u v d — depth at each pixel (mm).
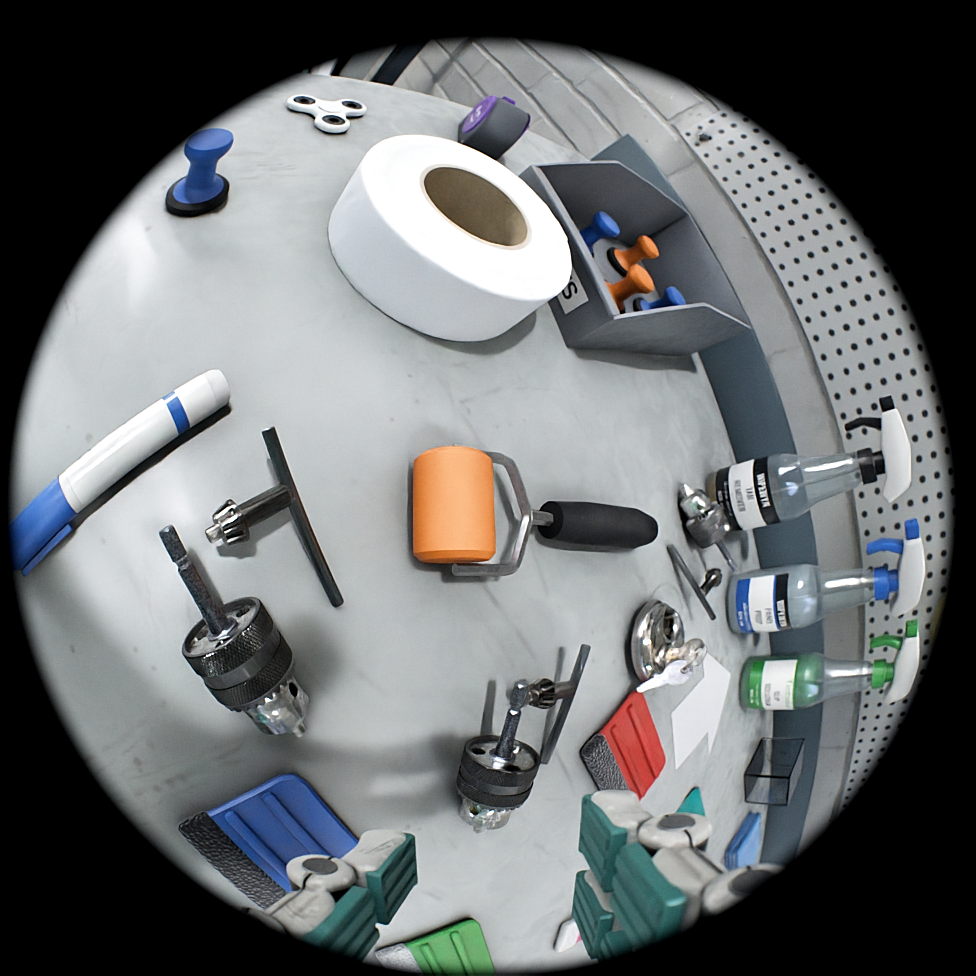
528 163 369
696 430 428
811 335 363
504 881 191
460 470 188
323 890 50
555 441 282
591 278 275
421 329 231
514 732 183
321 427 191
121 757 101
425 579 208
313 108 202
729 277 434
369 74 839
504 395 263
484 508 190
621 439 330
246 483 165
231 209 170
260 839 121
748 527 385
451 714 201
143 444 126
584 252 271
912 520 233
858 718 369
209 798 121
